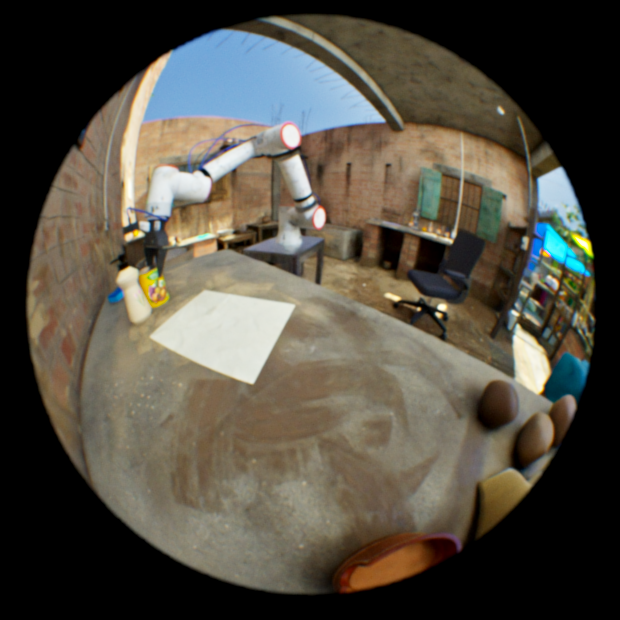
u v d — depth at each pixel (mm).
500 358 1094
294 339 310
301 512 88
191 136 1632
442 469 105
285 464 136
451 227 2203
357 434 169
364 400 210
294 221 840
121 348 221
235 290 456
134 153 955
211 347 273
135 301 274
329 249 3349
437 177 1934
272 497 101
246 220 3429
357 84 900
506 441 85
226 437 152
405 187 2487
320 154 3240
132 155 864
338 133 2700
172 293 430
